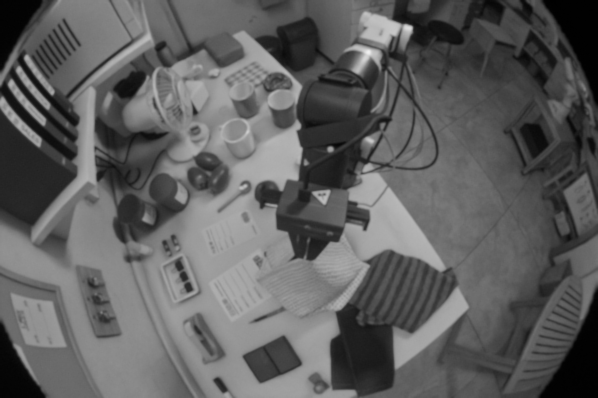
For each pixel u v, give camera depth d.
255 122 0.771
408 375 1.069
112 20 0.317
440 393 0.975
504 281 1.171
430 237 1.352
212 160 0.682
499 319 1.083
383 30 0.307
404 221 0.616
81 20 0.254
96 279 0.393
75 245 0.401
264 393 0.488
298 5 1.582
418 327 0.498
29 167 0.197
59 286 0.280
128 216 0.571
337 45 1.660
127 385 0.299
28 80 0.159
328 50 1.814
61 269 0.320
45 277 0.260
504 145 1.518
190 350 0.540
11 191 0.182
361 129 0.230
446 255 1.300
